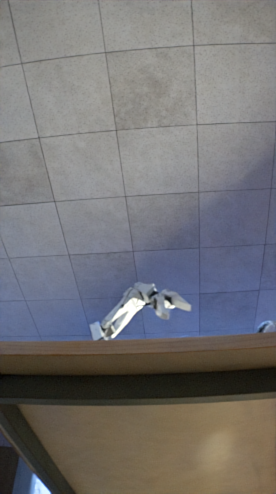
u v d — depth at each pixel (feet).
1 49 7.634
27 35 7.462
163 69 7.860
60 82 8.090
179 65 7.792
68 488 3.650
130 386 2.308
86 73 7.961
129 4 7.059
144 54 7.678
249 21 7.146
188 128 8.663
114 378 2.357
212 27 7.272
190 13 7.122
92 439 2.986
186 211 10.037
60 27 7.365
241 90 8.057
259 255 10.842
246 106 8.273
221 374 2.302
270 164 9.110
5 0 7.004
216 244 10.653
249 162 9.108
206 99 8.227
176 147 8.964
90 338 13.312
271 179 9.358
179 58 7.701
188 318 12.525
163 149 9.008
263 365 2.292
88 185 9.663
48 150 9.101
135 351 2.239
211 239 10.555
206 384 2.266
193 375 2.319
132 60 7.764
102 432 2.897
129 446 3.043
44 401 2.313
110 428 2.847
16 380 2.398
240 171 9.268
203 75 7.903
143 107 8.397
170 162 9.207
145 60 7.755
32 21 7.284
